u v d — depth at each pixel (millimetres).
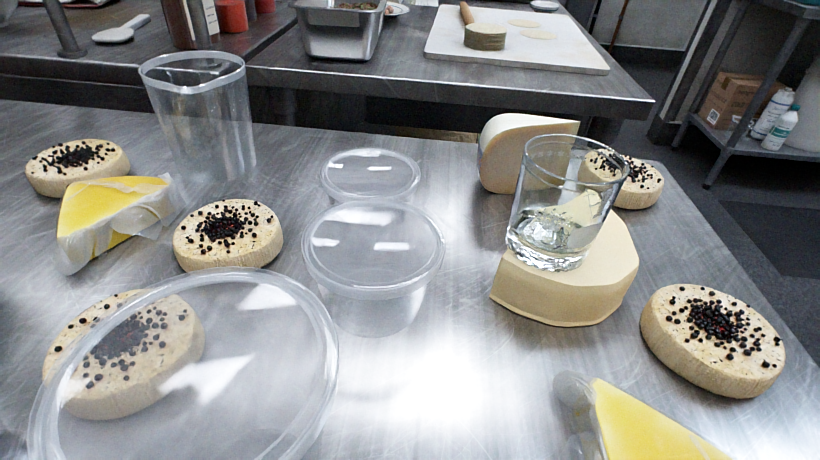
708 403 331
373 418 309
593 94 754
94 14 1018
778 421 322
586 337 377
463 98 779
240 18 936
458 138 1853
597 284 360
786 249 1868
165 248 440
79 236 396
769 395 340
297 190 537
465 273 433
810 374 357
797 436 314
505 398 326
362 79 776
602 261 383
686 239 497
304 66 793
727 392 329
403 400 321
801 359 369
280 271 422
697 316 360
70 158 507
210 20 848
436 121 1024
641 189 527
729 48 2283
